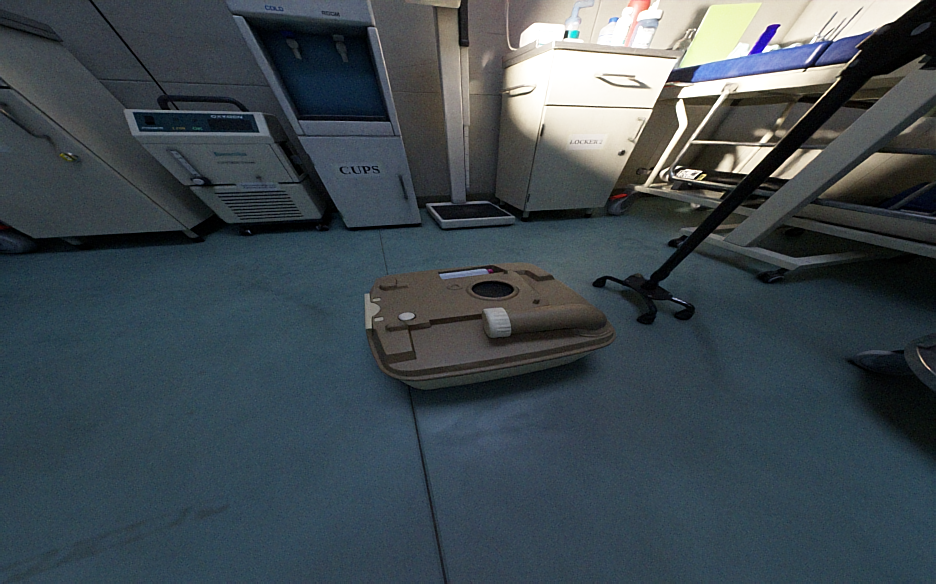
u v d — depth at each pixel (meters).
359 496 0.341
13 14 0.667
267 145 0.876
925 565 0.292
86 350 0.557
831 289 0.806
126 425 0.419
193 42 0.860
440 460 0.379
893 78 0.612
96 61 0.851
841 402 0.468
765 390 0.488
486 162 1.424
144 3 0.779
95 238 1.106
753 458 0.386
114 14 0.784
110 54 0.845
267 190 0.998
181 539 0.304
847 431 0.422
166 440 0.399
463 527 0.316
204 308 0.689
